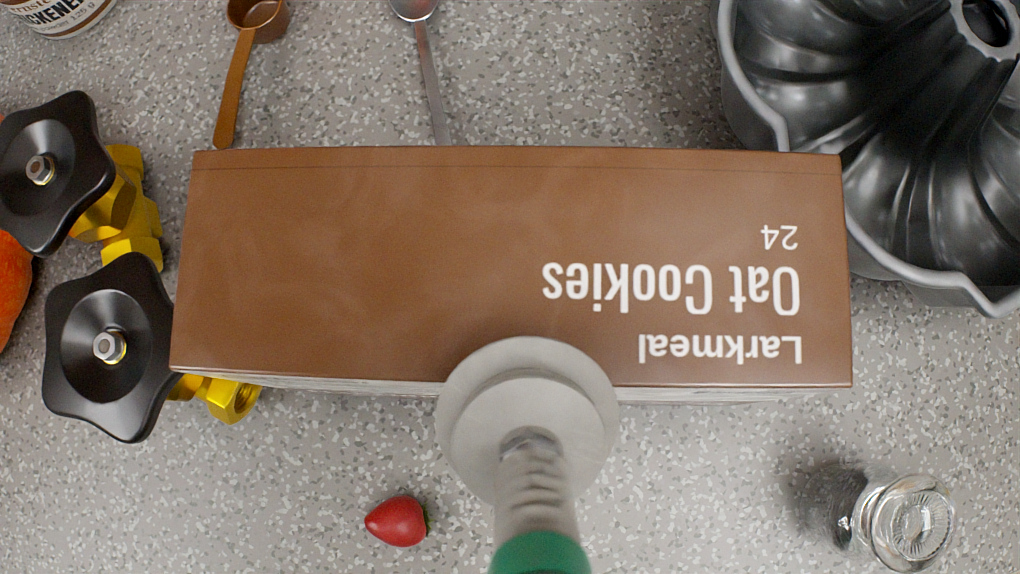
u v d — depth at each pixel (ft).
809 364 0.650
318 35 1.307
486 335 0.680
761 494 1.095
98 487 1.181
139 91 1.321
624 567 1.092
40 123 0.961
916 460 1.080
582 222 0.693
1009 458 1.061
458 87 1.263
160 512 1.165
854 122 1.138
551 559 0.370
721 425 1.121
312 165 0.726
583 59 1.255
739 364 0.656
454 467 0.603
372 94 1.274
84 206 0.945
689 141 1.212
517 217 0.699
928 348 1.112
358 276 0.701
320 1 1.321
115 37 1.352
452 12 1.293
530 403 0.537
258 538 1.145
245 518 1.152
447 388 0.585
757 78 1.172
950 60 0.920
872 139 1.127
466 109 1.254
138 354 0.891
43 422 1.212
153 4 1.358
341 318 0.694
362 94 1.276
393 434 1.160
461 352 0.679
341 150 0.727
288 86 1.292
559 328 0.676
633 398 0.888
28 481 1.193
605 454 0.553
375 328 0.690
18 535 1.175
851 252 0.942
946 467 1.072
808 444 1.103
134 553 1.154
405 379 0.679
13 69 1.367
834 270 0.664
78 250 1.269
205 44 1.326
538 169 0.706
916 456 1.081
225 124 1.194
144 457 1.185
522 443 0.517
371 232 0.708
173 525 1.159
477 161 0.713
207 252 0.718
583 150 0.706
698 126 1.215
